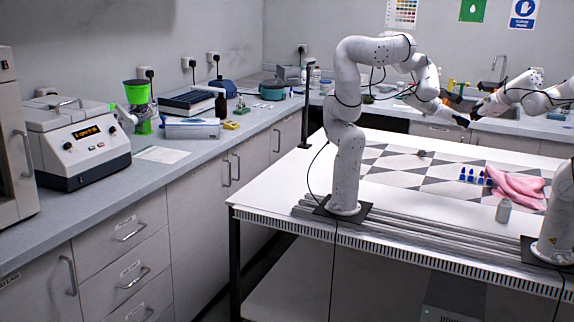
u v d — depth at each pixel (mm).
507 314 2095
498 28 2958
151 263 1797
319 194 1880
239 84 3198
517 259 1433
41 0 1864
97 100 2223
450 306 1881
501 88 1650
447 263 1484
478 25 2998
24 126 1305
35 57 1885
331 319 2019
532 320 2064
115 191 1581
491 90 1716
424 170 2162
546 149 2488
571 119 2685
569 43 2829
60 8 1949
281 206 1769
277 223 1695
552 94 1543
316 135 2584
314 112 3664
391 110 2731
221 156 2136
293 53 3575
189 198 1957
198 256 2110
